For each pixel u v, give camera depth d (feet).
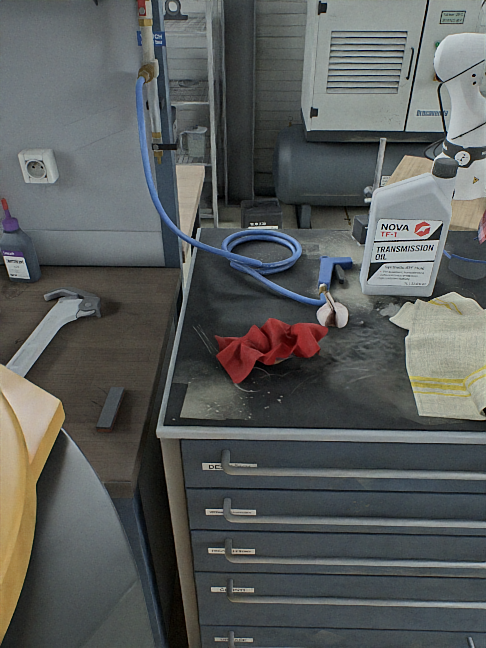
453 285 3.550
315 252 3.907
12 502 1.224
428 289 3.380
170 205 4.149
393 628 3.723
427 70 9.260
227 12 10.258
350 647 3.918
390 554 3.156
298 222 11.608
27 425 1.476
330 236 4.111
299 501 2.860
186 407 2.633
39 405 1.538
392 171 10.437
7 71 3.634
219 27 10.742
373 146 10.389
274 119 11.797
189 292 3.471
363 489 2.786
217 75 11.081
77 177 4.054
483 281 3.591
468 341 2.797
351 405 2.651
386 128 9.860
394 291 3.405
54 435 1.516
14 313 3.948
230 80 10.985
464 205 4.665
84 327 3.813
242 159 11.972
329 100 9.583
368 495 2.816
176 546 3.246
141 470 3.341
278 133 10.930
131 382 3.353
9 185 4.105
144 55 3.357
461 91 4.329
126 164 4.006
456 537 3.035
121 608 1.216
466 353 2.765
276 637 3.845
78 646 1.125
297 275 3.646
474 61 4.177
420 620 3.643
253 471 2.517
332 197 10.878
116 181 4.067
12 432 1.393
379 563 2.981
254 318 3.241
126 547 1.300
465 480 2.723
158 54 3.509
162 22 3.483
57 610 1.181
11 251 4.111
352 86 9.434
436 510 2.883
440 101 4.614
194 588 3.549
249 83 11.012
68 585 1.225
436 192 3.002
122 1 3.356
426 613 3.582
